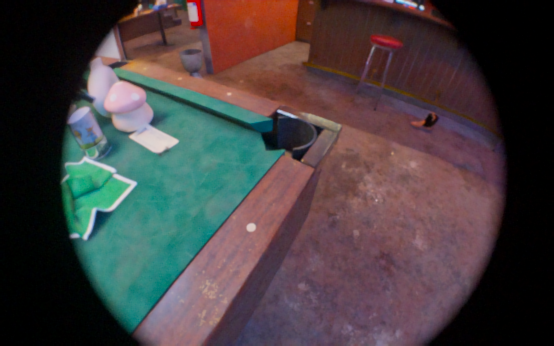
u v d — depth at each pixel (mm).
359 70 2552
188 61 2248
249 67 2921
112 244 316
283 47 3804
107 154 468
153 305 233
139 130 534
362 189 1428
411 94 2253
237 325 460
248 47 3035
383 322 860
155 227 349
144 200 386
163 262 273
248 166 417
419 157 1728
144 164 453
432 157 1745
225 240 303
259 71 2827
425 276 1015
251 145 524
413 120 2184
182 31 4695
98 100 487
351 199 1360
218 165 467
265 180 391
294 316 873
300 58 3368
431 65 2073
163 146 500
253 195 365
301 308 899
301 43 4128
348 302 924
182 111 619
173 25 5203
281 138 603
